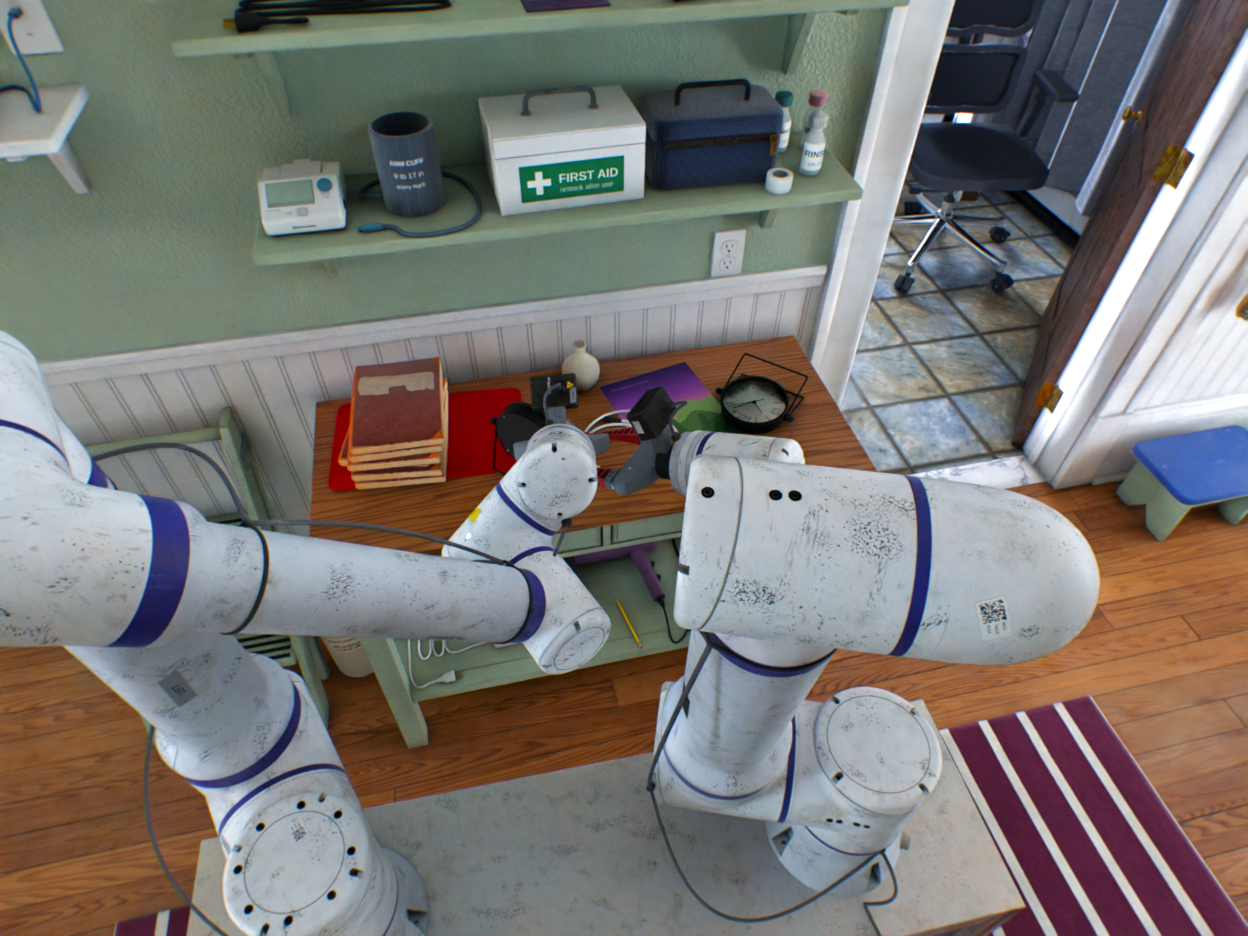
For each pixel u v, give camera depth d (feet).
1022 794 6.249
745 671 1.928
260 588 2.033
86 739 6.515
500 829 3.860
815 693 6.852
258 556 2.048
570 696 6.812
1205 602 7.529
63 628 1.688
